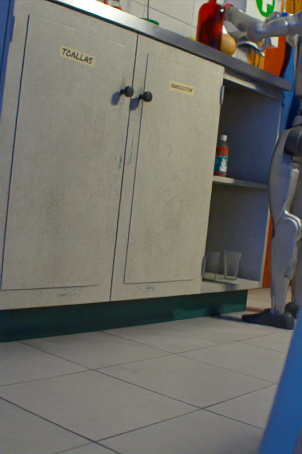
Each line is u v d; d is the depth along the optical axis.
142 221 2.011
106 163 1.863
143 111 1.958
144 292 2.061
